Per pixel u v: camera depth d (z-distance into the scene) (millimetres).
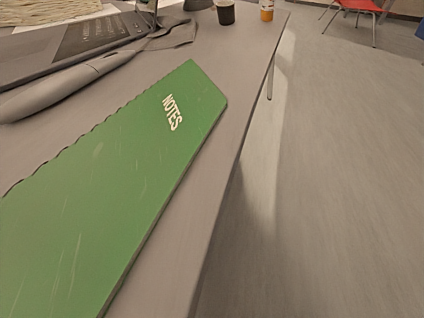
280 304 419
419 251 488
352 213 507
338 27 1620
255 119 683
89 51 305
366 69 1011
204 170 142
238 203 503
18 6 447
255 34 367
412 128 720
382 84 909
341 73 959
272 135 632
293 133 641
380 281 449
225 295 425
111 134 168
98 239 121
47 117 207
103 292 109
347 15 1999
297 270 442
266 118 687
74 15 530
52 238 126
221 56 281
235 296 424
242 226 477
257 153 586
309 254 456
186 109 179
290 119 686
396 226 507
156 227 125
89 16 533
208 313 416
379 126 703
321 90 831
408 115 766
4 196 149
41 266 120
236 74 236
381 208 524
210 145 155
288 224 480
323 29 1564
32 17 465
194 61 270
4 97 246
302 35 1426
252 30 390
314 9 2258
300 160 576
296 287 430
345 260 457
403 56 1179
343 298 430
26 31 443
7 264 124
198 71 233
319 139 631
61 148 175
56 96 213
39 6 473
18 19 462
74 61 288
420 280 462
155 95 200
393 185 565
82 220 128
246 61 266
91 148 161
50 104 213
